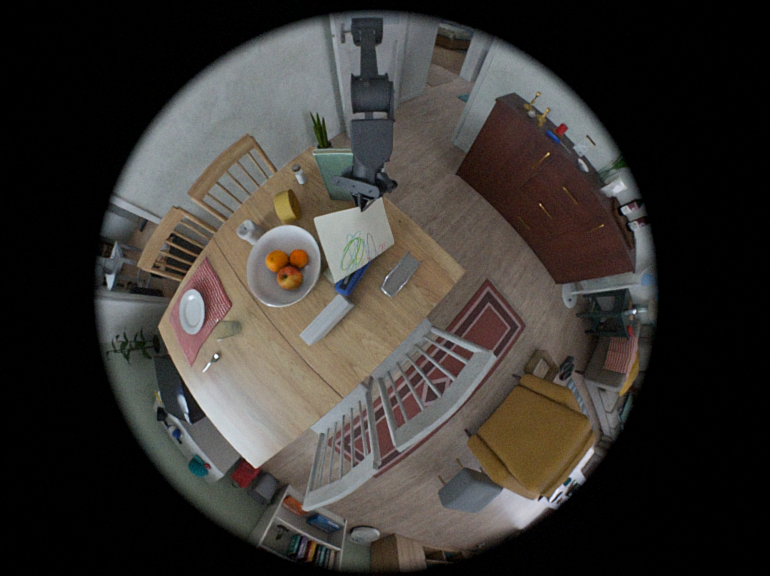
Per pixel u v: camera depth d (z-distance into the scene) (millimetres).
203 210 1018
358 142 197
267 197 570
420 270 542
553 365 1144
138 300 833
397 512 1045
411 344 805
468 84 1689
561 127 531
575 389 1177
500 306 1278
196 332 492
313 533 803
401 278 535
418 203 1372
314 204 565
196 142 606
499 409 1018
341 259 412
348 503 1061
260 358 506
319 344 515
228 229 556
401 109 1530
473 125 1147
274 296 499
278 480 1077
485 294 1287
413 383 1211
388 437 1158
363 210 355
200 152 680
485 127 832
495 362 1227
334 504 1055
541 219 1030
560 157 594
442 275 541
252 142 518
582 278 978
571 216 789
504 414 942
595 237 699
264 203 567
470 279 1304
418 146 1451
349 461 1127
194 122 495
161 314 1150
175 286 1278
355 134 188
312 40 487
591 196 573
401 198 1375
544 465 447
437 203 1375
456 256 1324
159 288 1273
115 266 702
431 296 533
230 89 495
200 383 487
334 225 361
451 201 1379
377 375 787
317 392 498
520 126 649
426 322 816
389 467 1121
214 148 743
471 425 1171
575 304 1290
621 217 530
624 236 518
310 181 577
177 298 524
